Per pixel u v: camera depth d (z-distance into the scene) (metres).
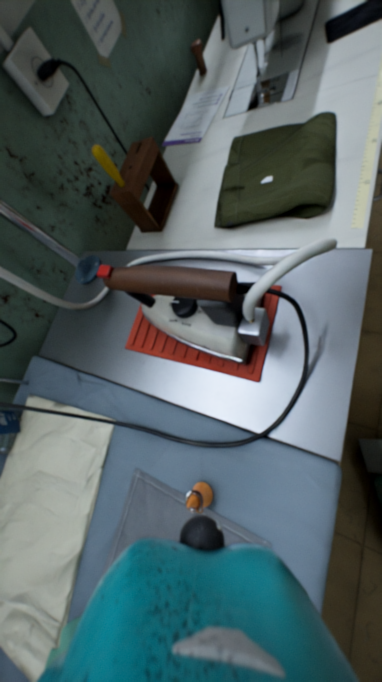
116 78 0.642
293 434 0.285
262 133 0.560
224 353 0.312
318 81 0.549
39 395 0.472
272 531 0.254
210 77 0.738
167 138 0.727
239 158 0.561
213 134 0.645
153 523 0.306
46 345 0.532
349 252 0.324
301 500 0.253
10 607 0.349
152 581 0.056
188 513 0.293
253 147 0.555
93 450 0.375
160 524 0.302
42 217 0.538
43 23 0.479
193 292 0.238
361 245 0.396
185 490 0.304
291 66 0.601
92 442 0.381
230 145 0.604
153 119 0.784
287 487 0.261
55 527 0.361
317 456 0.265
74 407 0.424
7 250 0.491
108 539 0.325
